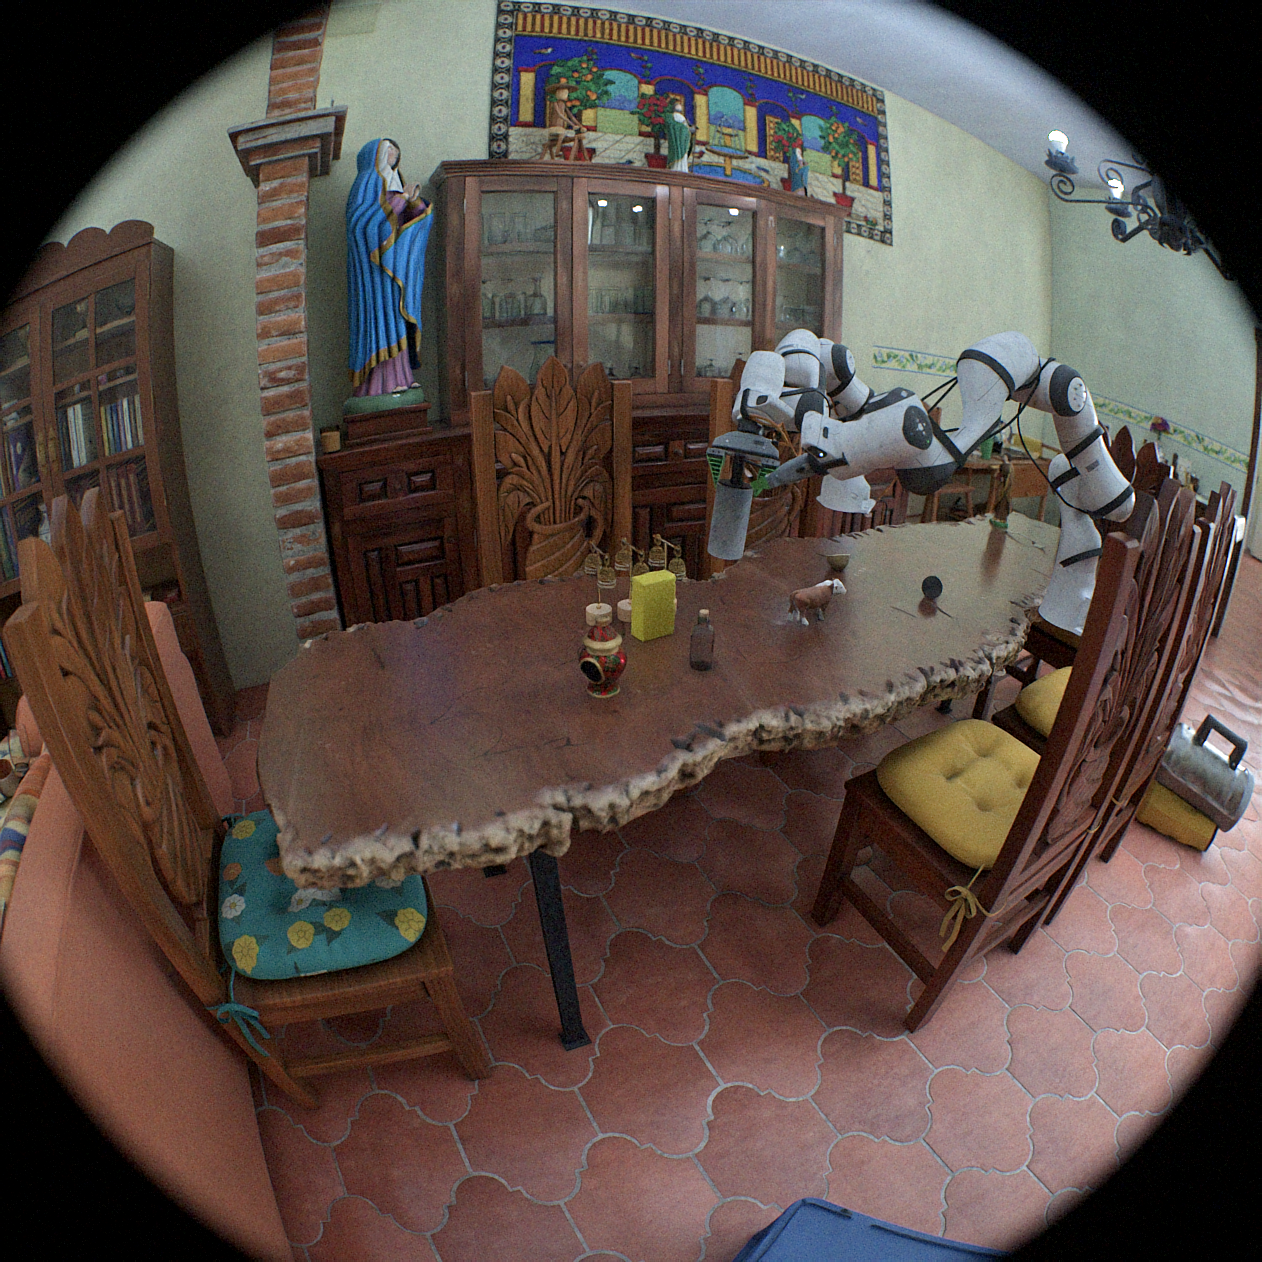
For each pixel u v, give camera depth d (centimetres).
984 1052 111.3
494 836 78.3
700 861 175.3
